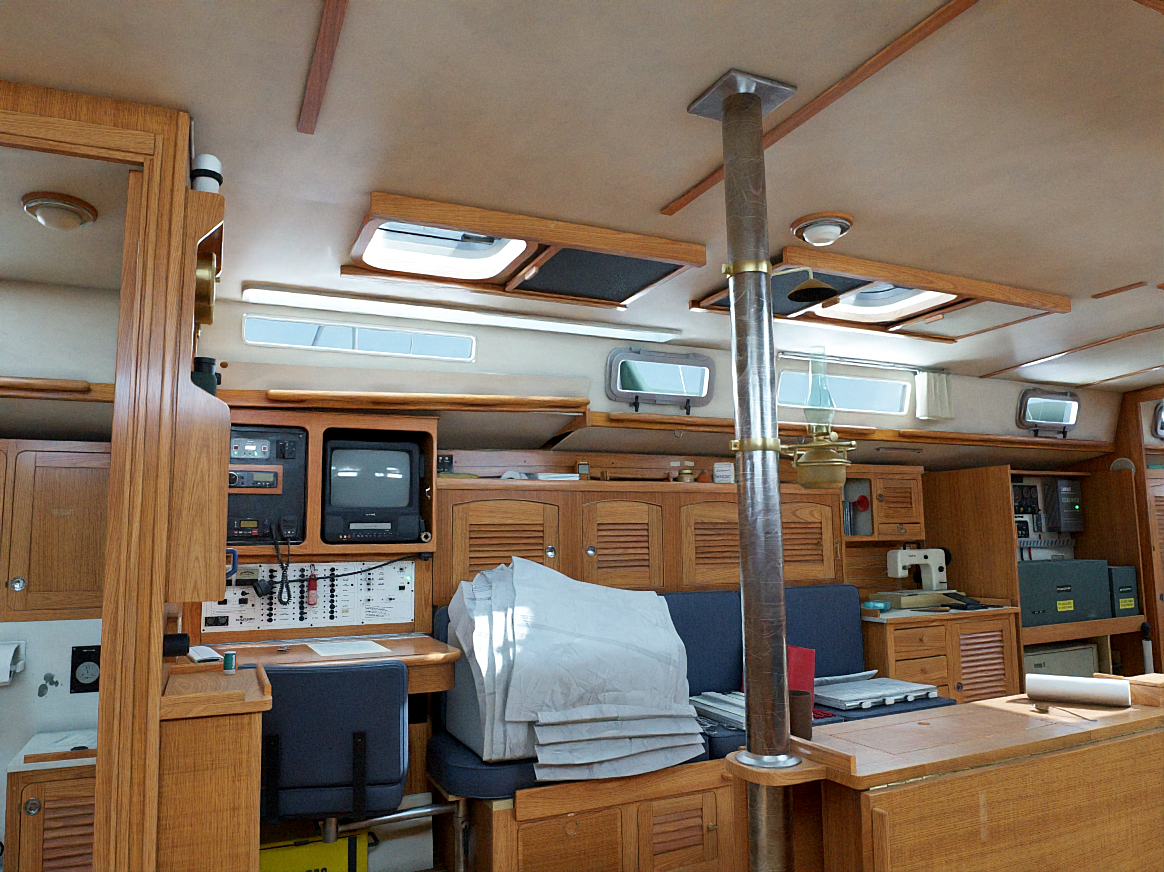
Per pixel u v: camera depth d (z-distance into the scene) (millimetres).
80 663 2542
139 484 1417
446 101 1521
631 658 2430
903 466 4215
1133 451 4481
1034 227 2181
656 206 2025
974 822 1322
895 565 4043
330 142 1669
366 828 2392
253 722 1469
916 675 3580
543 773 2299
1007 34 1324
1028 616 3986
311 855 2319
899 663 3545
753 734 1352
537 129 1632
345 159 1746
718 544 3457
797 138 1681
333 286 2509
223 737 1445
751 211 1452
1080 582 4189
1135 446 4472
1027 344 3478
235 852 1430
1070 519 4604
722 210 2055
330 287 2516
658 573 3314
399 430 2886
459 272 2462
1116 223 2152
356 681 2072
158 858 1378
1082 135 1667
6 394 2356
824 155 1758
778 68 1425
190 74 1409
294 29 1292
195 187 1569
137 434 1425
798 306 2792
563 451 3512
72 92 1450
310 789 2077
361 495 2823
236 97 1489
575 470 3418
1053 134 1664
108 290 2443
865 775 1266
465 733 2524
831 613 3543
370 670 2079
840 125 1628
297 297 2640
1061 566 4138
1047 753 1438
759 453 1397
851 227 2176
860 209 2055
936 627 3665
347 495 2807
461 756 2432
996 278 2623
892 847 1243
